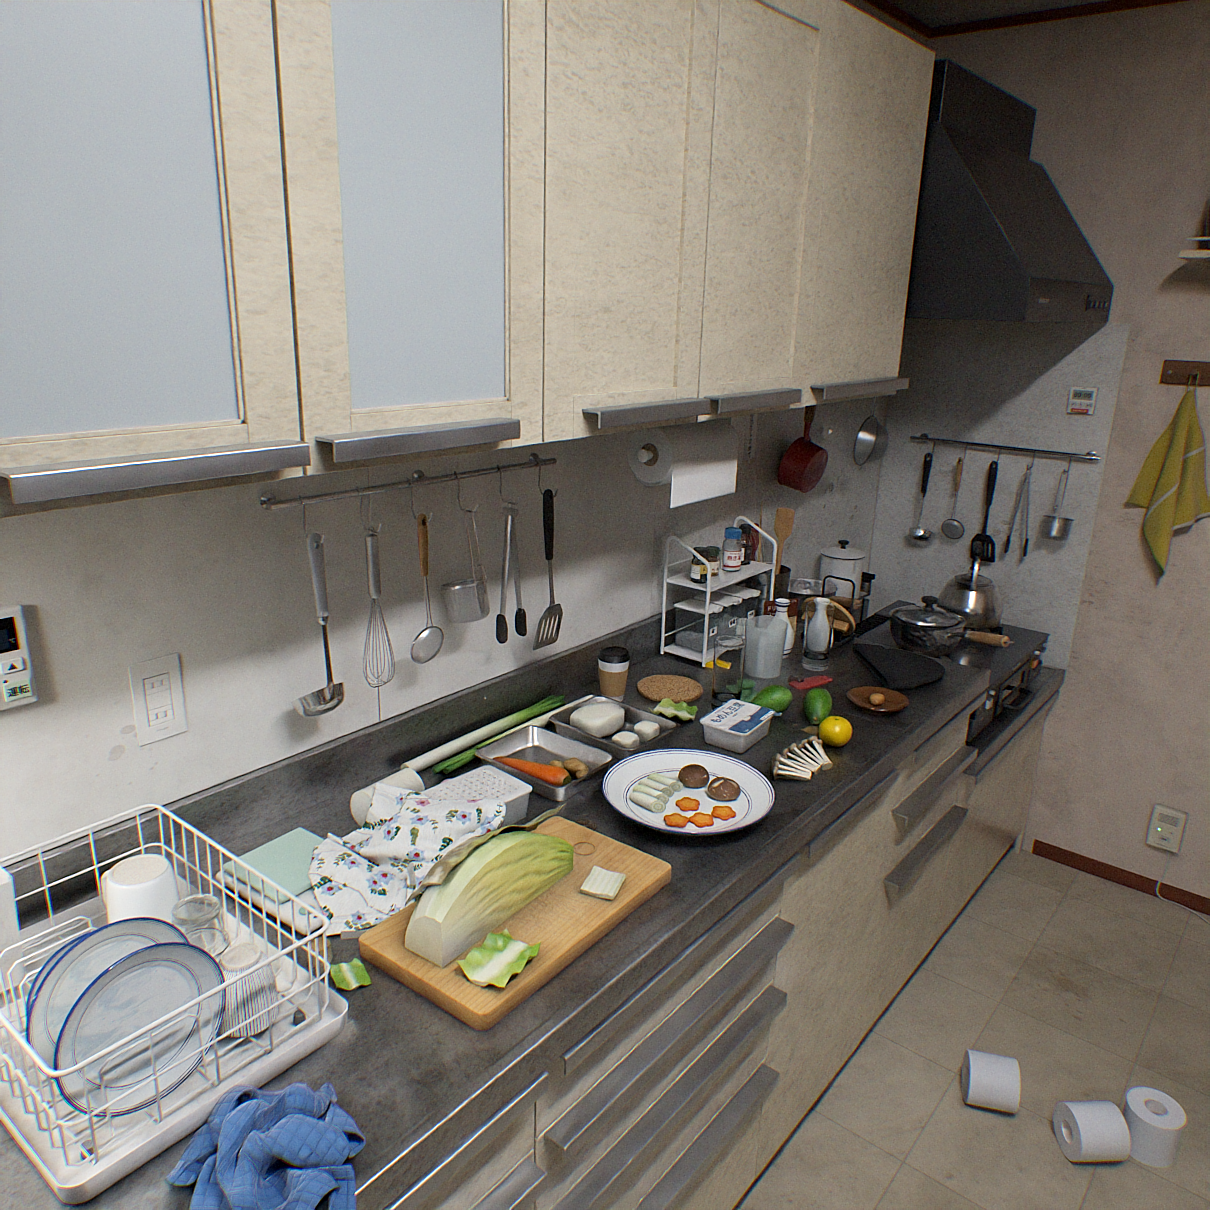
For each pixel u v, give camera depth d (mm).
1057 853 2978
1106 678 2783
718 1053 1469
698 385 1562
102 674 1243
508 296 1197
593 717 1786
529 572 1853
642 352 1438
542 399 1284
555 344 1275
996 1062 2040
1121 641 2736
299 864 1326
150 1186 877
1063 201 2588
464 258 1134
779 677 2121
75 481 806
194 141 864
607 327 1363
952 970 2483
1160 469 2569
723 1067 1456
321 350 1001
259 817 1462
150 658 1290
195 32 845
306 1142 876
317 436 1017
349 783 1589
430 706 1702
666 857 1420
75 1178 880
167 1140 910
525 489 1795
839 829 1630
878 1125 2005
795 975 1708
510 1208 1074
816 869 1679
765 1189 1853
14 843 1201
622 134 1303
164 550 1273
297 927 1219
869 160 1857
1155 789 2764
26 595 1151
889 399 3006
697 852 1435
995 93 2272
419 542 1528
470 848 1188
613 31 1249
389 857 1362
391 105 1014
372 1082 1000
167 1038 959
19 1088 977
